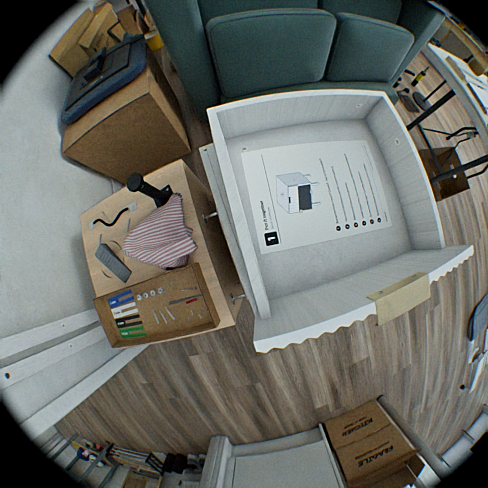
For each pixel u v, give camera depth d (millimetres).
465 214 932
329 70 681
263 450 796
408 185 314
